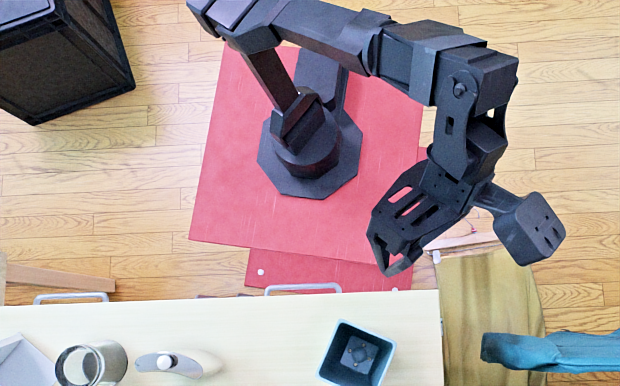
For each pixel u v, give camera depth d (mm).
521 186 1525
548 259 1490
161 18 1662
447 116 339
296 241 907
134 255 1552
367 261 896
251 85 954
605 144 1531
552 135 1543
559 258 1489
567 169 1526
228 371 716
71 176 1598
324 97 886
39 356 727
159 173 1586
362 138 924
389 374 704
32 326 738
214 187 929
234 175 930
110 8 1663
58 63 1403
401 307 717
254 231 913
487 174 376
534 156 1536
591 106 1550
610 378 1434
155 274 1540
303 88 764
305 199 917
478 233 1497
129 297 1534
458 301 1473
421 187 408
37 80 1438
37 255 1566
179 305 732
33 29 1257
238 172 931
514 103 1563
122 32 1662
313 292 1496
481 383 1438
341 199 914
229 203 923
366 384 678
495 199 379
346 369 698
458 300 1473
